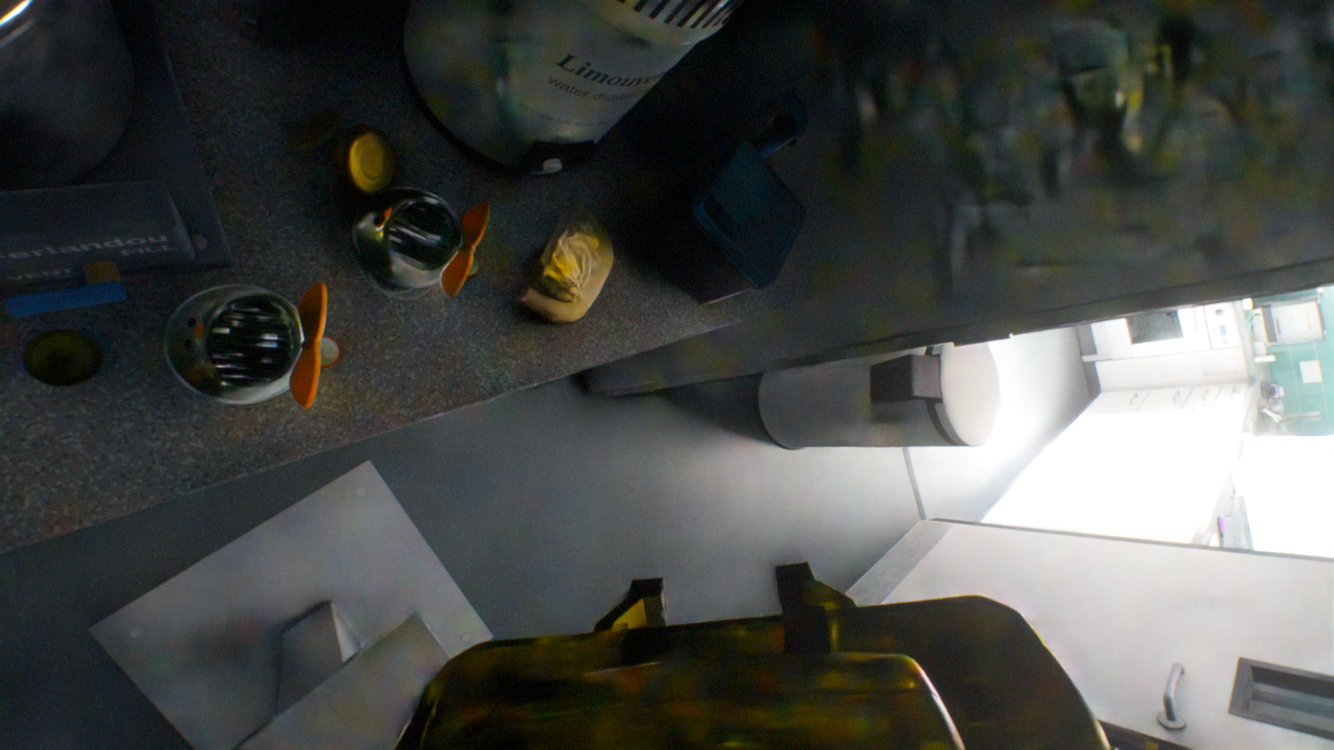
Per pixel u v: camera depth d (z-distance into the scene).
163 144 0.358
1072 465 2.832
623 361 1.345
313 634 0.976
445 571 1.258
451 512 1.293
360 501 1.175
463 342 0.482
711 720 0.064
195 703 0.976
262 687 1.037
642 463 1.621
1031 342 3.410
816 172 0.778
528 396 1.439
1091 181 0.534
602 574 1.503
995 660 0.153
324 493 1.138
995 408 1.506
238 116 0.402
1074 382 3.782
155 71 0.360
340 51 0.448
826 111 0.739
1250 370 3.141
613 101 0.423
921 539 2.263
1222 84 0.443
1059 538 1.952
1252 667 1.216
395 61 0.474
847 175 0.742
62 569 0.904
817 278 0.828
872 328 0.778
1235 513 2.125
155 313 0.362
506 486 1.377
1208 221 0.474
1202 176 0.469
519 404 1.422
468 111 0.441
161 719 0.954
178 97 0.367
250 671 1.029
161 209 0.298
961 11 0.580
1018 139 0.573
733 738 0.062
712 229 0.517
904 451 2.427
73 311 0.337
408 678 0.518
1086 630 1.499
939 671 0.152
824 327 0.843
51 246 0.277
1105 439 3.019
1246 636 1.297
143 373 0.354
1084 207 0.545
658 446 1.661
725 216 0.522
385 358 0.443
